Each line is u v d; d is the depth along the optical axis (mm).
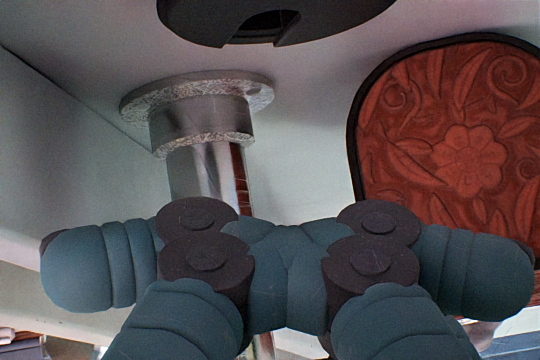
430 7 437
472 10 447
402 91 470
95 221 463
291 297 217
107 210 480
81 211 450
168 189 577
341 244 221
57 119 444
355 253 218
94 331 627
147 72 459
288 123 555
